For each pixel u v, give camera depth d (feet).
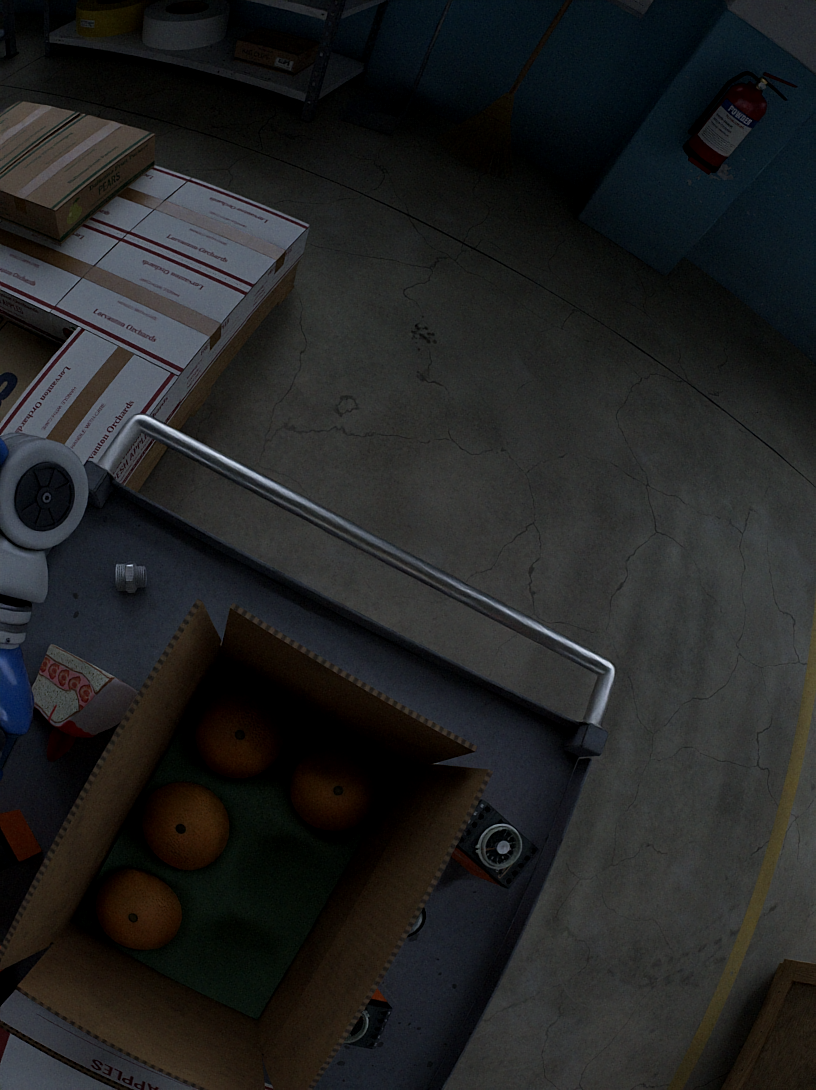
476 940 1.793
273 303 5.374
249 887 1.609
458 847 1.616
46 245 4.128
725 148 4.980
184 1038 1.093
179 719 1.570
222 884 1.553
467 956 1.767
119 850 1.498
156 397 4.013
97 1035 0.892
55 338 4.296
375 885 1.389
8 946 0.886
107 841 1.362
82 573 1.818
